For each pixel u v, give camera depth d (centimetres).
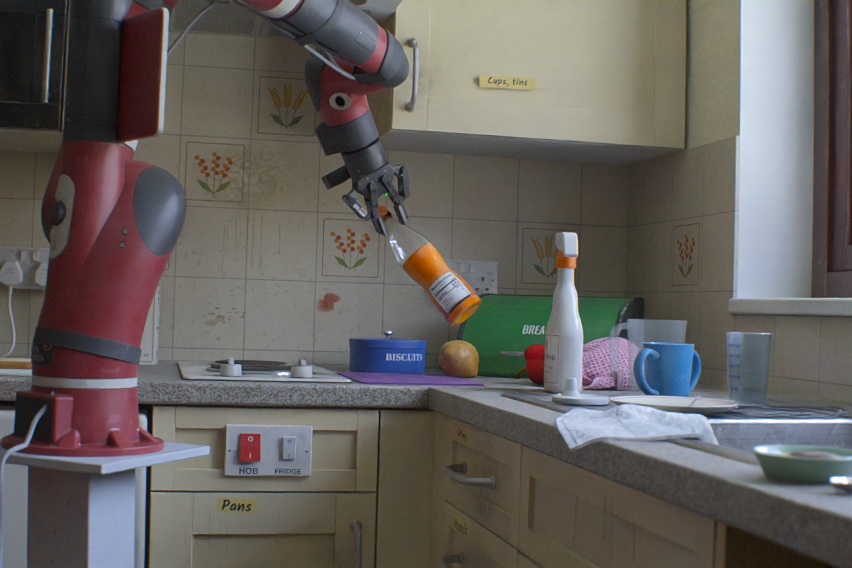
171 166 255.0
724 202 229.4
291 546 201.9
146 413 199.6
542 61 241.6
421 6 235.4
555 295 200.0
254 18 238.8
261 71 259.5
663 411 150.0
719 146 232.2
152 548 196.0
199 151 256.4
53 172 170.5
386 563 204.7
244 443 198.2
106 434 147.6
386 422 205.0
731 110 229.2
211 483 198.3
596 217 276.2
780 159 227.3
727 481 97.3
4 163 247.2
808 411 174.7
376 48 192.6
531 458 153.2
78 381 146.7
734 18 228.6
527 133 239.9
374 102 253.4
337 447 203.9
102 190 150.4
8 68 211.9
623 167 277.8
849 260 217.2
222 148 257.5
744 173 225.5
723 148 230.4
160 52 146.4
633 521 119.9
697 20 245.0
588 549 134.0
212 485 198.4
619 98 245.2
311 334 261.2
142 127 148.0
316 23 181.8
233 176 257.9
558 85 242.3
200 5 228.9
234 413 199.3
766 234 226.4
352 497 203.5
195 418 197.9
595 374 216.8
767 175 226.6
